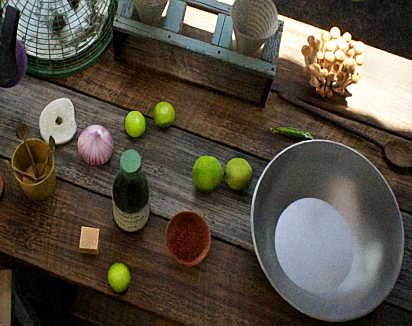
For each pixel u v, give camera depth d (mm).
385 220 1059
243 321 1044
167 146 1149
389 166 1156
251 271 1074
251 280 1069
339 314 1005
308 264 1079
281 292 974
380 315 1058
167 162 1138
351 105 1197
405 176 1151
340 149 1074
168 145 1150
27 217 1089
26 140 1057
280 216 1107
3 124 1148
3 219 1086
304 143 1067
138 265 1069
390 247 1040
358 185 1093
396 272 996
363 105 1198
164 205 1108
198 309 1047
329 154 1087
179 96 1186
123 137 1151
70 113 1150
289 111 1186
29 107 1163
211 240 1090
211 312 1047
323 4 2324
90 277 1057
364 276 1054
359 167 1076
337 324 1050
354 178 1093
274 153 1154
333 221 1108
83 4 1243
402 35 2293
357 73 1171
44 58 1148
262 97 1154
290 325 1045
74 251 1072
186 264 1036
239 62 1097
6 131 1144
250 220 1015
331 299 1045
